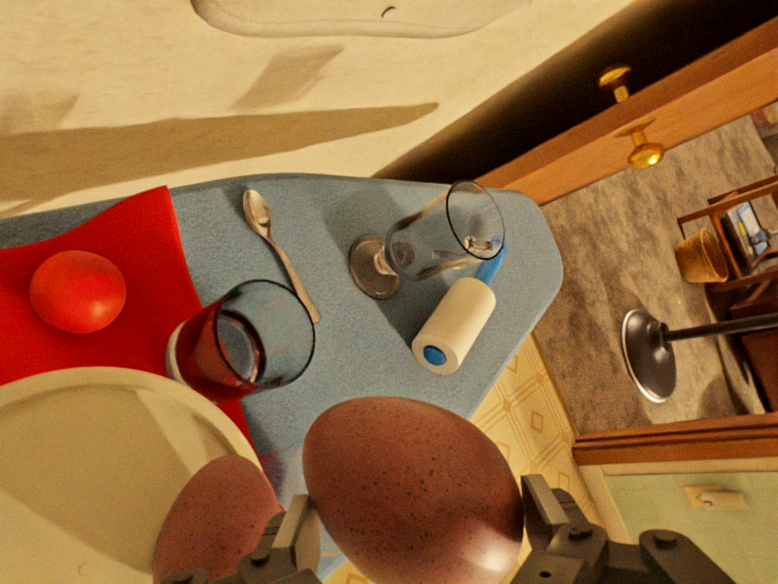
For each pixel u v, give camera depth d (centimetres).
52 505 27.7
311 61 55.8
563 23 78.3
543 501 17.9
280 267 56.2
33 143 49.4
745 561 190.2
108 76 43.9
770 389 324.3
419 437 18.3
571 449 220.5
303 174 61.3
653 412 265.1
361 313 61.1
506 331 75.6
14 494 27.0
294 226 58.6
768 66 86.8
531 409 212.0
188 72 48.1
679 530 201.6
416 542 17.3
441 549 17.3
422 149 119.7
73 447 28.9
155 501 30.3
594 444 214.6
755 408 335.8
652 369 262.8
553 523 16.6
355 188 65.4
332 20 38.1
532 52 85.2
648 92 86.0
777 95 134.5
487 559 17.8
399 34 44.4
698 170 381.9
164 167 67.2
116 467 29.7
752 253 339.4
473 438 19.0
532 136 170.6
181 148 63.6
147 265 48.1
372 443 18.1
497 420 199.0
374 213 66.2
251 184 56.7
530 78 100.1
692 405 290.3
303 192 60.5
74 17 36.2
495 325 74.6
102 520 28.7
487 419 196.0
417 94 80.8
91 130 51.2
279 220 57.6
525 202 86.5
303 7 34.3
